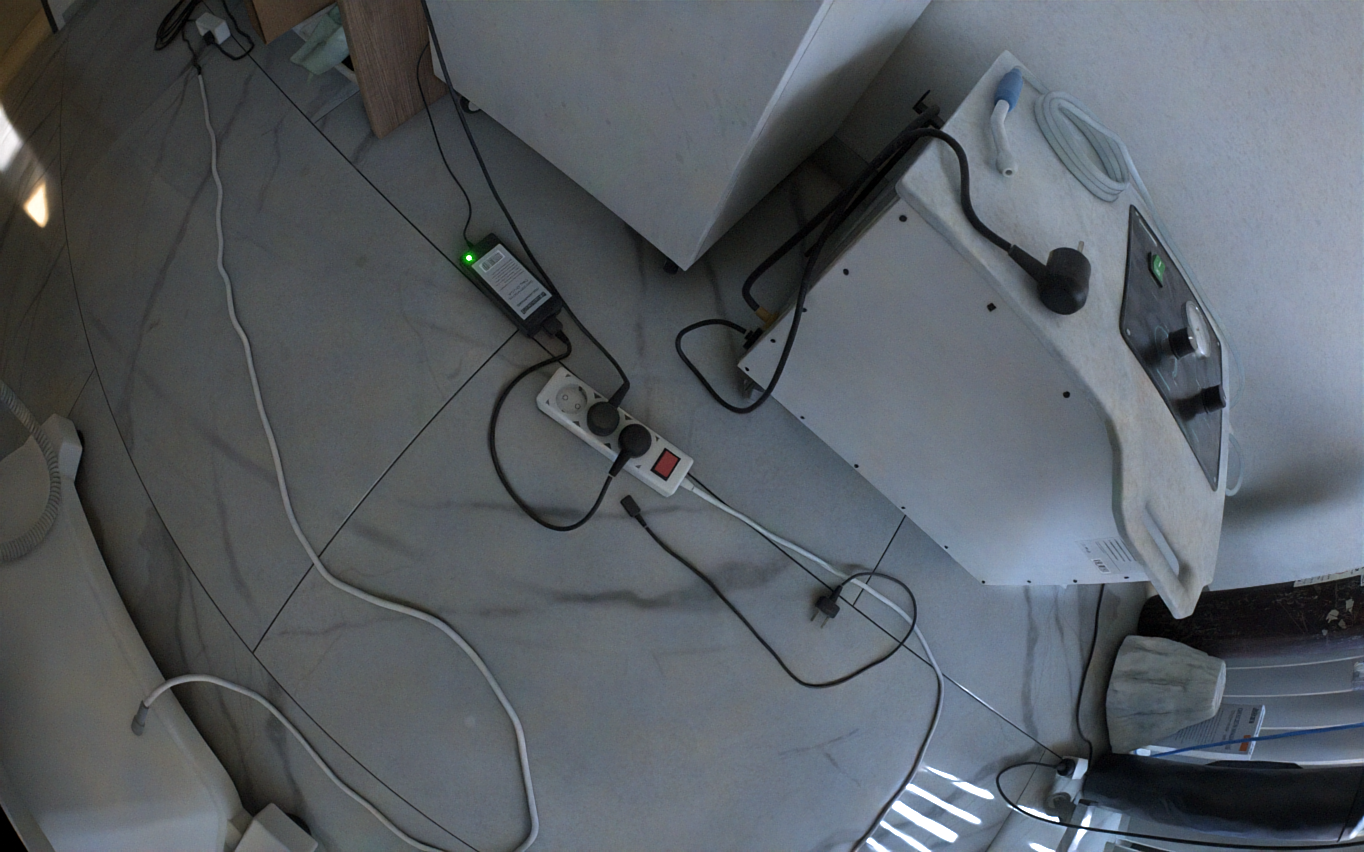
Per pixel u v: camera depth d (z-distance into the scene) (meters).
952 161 0.338
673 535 0.642
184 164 0.518
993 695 0.712
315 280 0.576
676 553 0.637
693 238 0.578
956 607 0.733
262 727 0.394
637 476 0.633
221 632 0.411
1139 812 0.550
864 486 0.739
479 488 0.586
